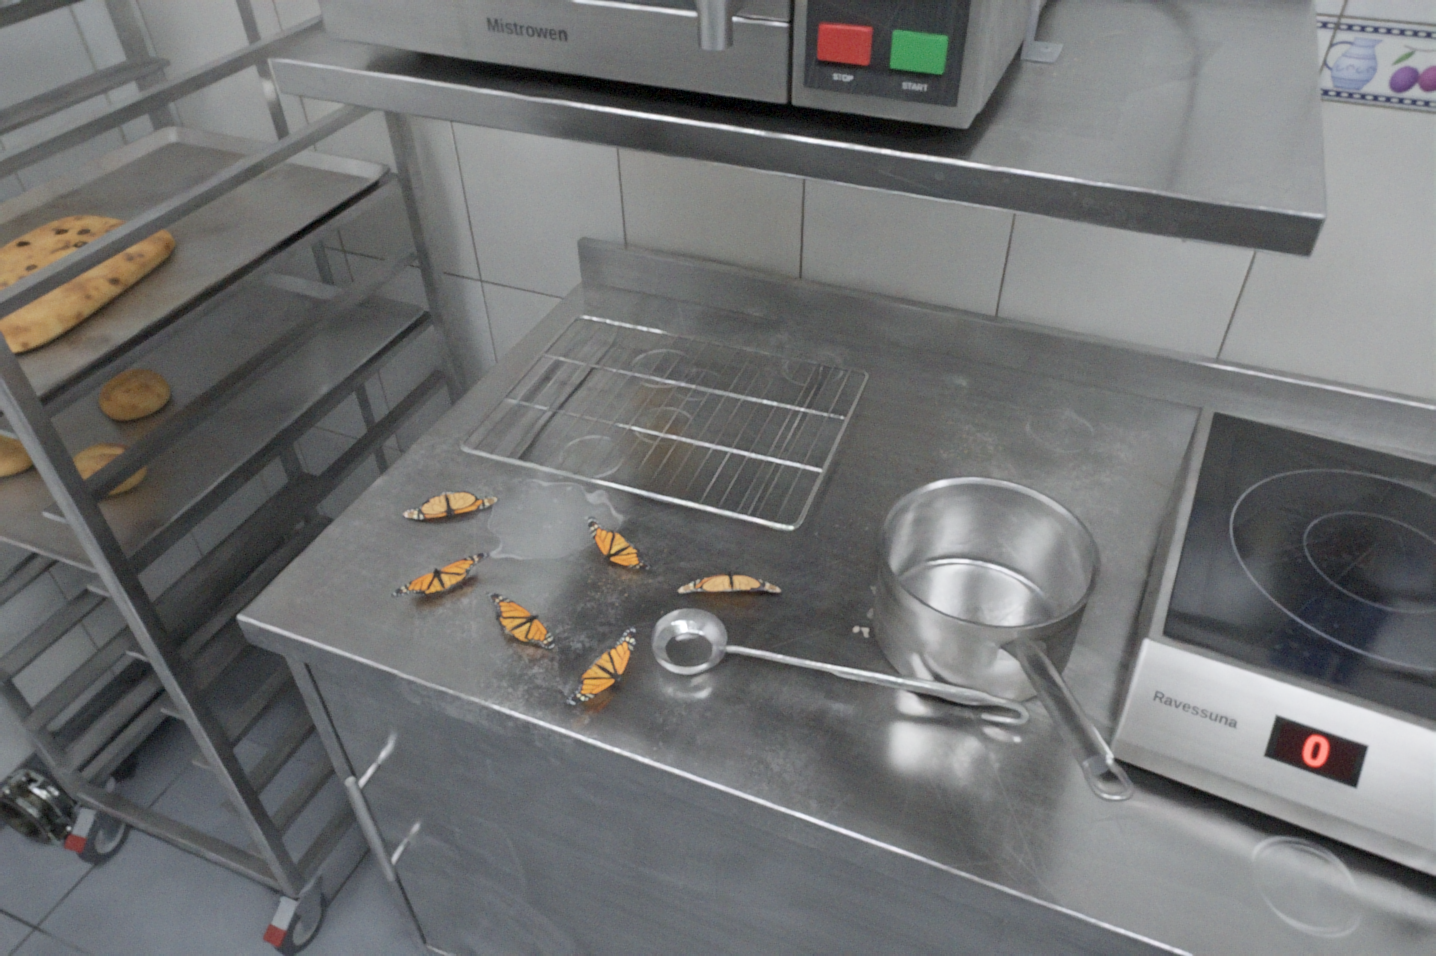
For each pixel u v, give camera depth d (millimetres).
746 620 965
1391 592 851
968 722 875
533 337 1341
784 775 837
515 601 986
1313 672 789
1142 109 728
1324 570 871
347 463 1464
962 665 852
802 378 1264
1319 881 765
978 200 676
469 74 797
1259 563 878
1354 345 1128
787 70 685
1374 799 755
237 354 1475
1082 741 711
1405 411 1120
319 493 1404
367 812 1137
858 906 926
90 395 1402
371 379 1817
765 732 869
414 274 1617
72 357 1075
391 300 1555
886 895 895
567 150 1366
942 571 1002
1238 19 876
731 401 1229
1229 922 742
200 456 1299
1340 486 952
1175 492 985
